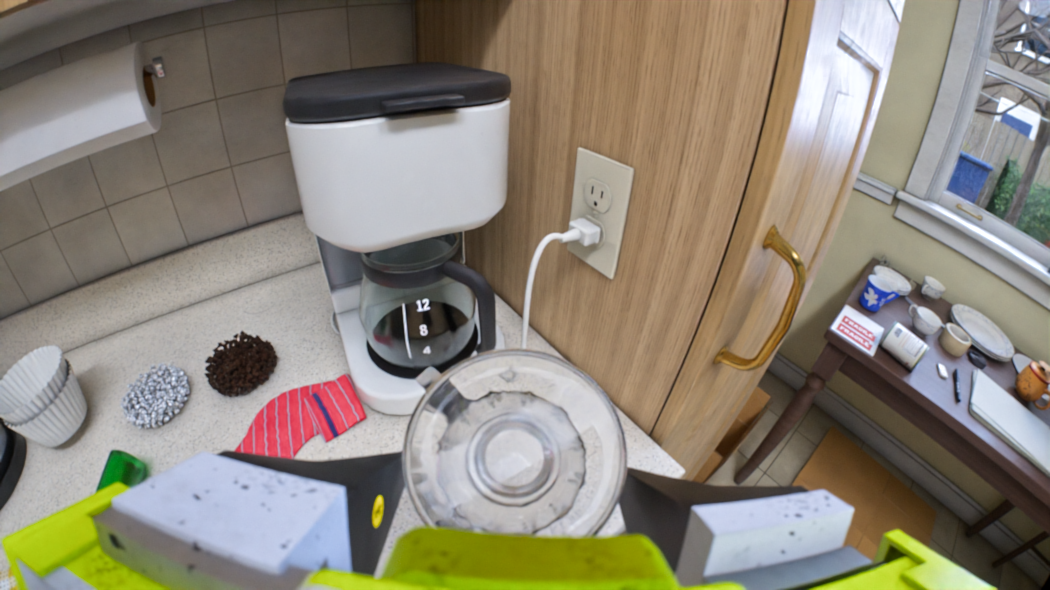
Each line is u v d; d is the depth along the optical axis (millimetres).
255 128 507
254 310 554
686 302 321
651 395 392
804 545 60
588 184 368
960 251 857
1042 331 630
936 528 899
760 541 60
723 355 338
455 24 477
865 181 1099
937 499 997
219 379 410
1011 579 597
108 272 444
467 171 298
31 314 360
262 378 446
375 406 409
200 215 512
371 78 300
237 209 548
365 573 78
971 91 721
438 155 279
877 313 864
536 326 549
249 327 522
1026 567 585
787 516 62
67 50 276
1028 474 384
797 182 262
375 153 255
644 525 93
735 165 246
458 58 499
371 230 284
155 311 513
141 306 493
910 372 674
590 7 296
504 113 300
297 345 500
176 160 452
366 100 235
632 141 316
